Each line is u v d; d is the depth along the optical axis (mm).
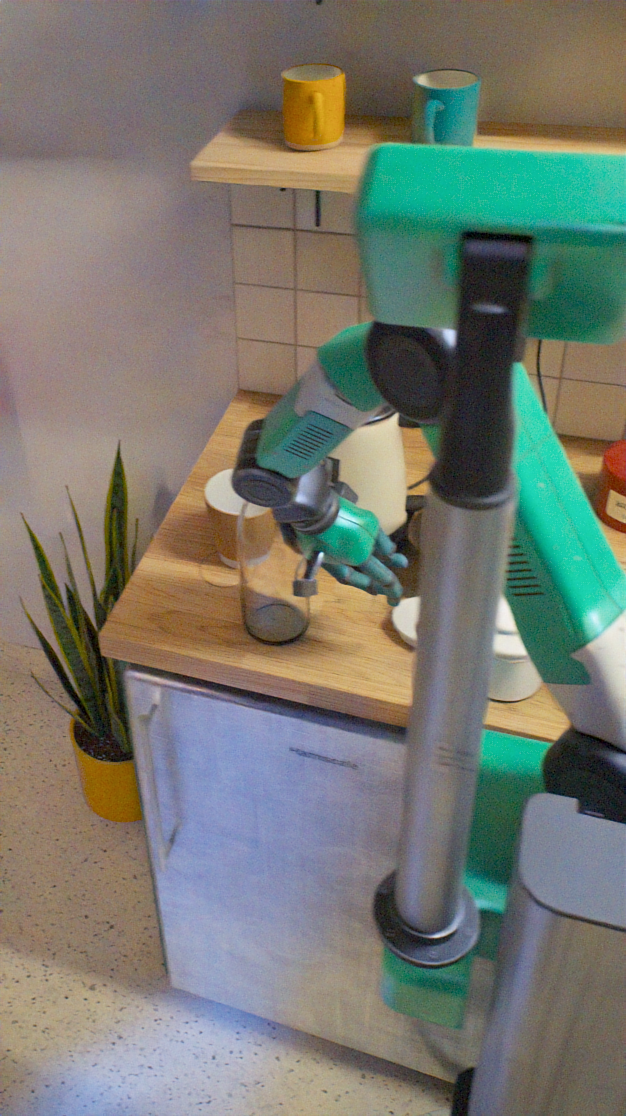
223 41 1485
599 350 1534
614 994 735
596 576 828
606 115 1362
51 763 2289
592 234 505
